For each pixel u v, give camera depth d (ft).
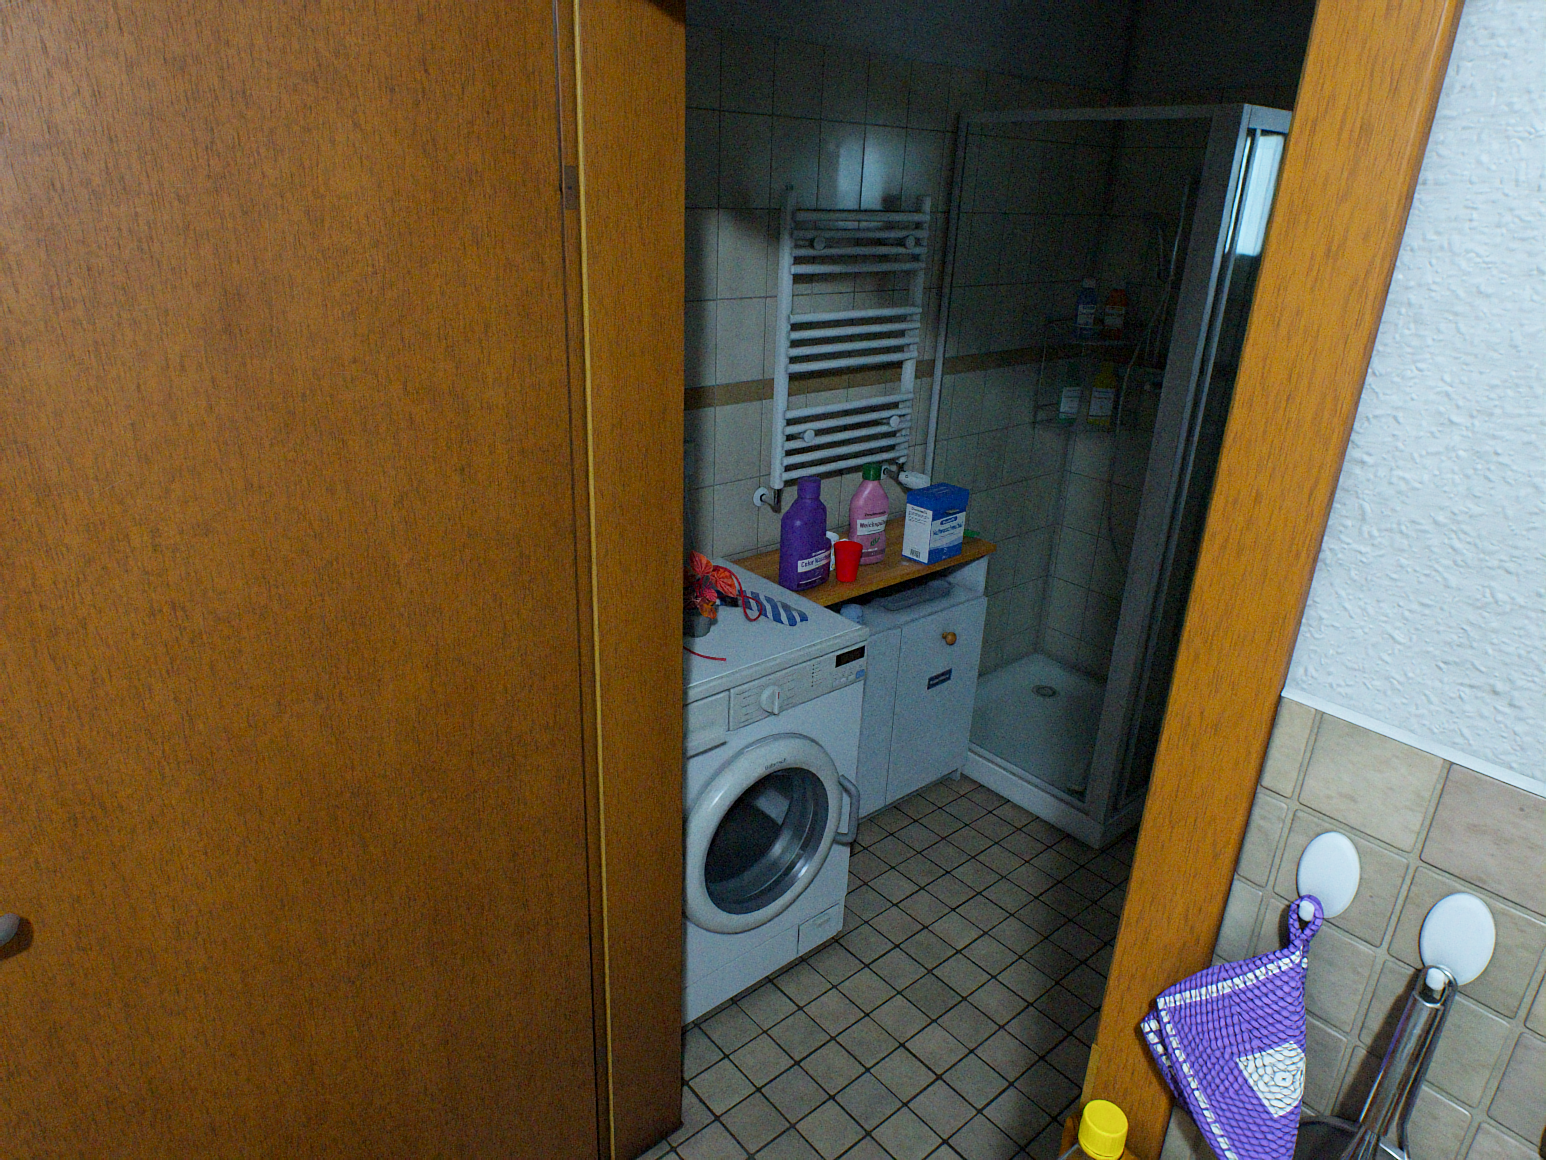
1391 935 2.117
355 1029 4.470
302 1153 4.505
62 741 3.358
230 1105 4.198
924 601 9.161
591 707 4.866
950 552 8.842
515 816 4.650
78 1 2.788
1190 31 9.508
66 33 2.793
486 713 4.370
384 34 3.285
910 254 8.860
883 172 8.346
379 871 4.287
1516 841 1.892
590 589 4.641
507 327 3.869
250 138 3.145
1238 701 2.229
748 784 6.463
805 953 7.864
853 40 7.742
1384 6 1.740
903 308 8.592
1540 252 1.688
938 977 7.684
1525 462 1.768
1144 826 2.493
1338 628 2.076
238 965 4.018
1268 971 2.213
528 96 3.639
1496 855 1.923
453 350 3.765
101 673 3.366
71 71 2.826
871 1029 7.182
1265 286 1.993
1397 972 2.119
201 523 3.411
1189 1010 2.374
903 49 8.097
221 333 3.267
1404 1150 2.161
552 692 4.556
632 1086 5.935
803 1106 6.561
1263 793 2.268
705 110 7.067
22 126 2.798
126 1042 3.829
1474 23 1.689
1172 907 2.482
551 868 4.889
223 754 3.710
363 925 4.324
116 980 3.729
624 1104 5.939
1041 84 9.286
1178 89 9.711
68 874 3.505
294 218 3.293
